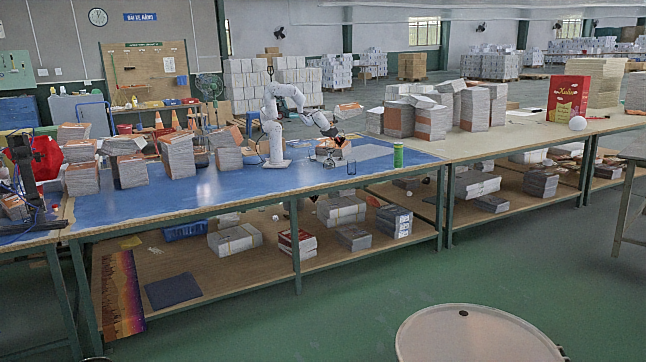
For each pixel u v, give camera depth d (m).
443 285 2.947
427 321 1.430
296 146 3.767
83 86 8.354
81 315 2.787
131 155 2.994
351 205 3.536
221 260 3.054
